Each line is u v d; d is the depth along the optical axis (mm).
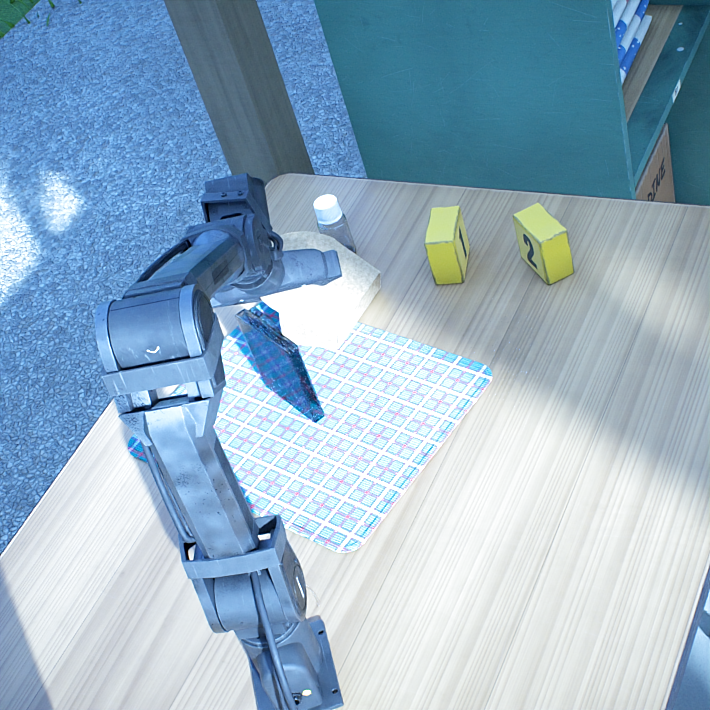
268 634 1110
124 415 1011
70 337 2921
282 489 1409
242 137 1937
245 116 1901
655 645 1164
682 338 1425
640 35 2125
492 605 1238
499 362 1470
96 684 1290
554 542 1272
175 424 1004
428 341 1525
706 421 1333
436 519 1330
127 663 1299
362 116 2017
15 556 1444
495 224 1649
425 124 1973
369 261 1660
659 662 1150
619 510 1280
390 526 1339
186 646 1295
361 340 1550
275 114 1934
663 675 1140
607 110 1808
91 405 2735
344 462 1415
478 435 1398
